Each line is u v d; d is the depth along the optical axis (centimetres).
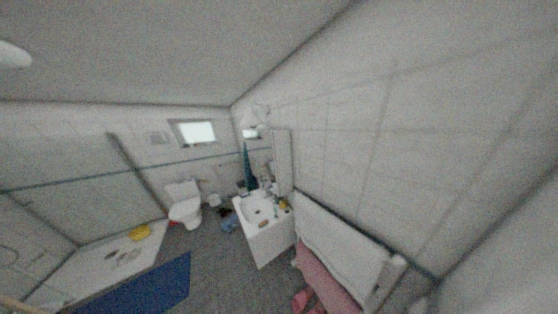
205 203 224.0
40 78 68.7
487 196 25.1
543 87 18.3
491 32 20.2
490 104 22.0
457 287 27.3
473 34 21.4
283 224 103.5
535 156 20.2
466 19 21.7
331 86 45.5
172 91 103.9
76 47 45.6
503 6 19.0
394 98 32.3
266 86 83.9
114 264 128.4
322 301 87.9
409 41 27.6
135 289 107.5
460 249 30.6
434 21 24.3
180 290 105.3
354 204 53.0
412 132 31.4
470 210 27.5
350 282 55.3
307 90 55.3
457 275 29.5
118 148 139.9
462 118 24.8
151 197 170.8
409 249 40.3
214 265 123.5
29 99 106.5
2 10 31.1
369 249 42.4
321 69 47.1
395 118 33.3
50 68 59.0
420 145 30.9
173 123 175.3
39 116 111.7
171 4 31.6
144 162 160.8
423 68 26.9
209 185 218.2
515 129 20.9
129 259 132.7
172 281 111.8
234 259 128.2
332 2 33.2
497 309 17.4
